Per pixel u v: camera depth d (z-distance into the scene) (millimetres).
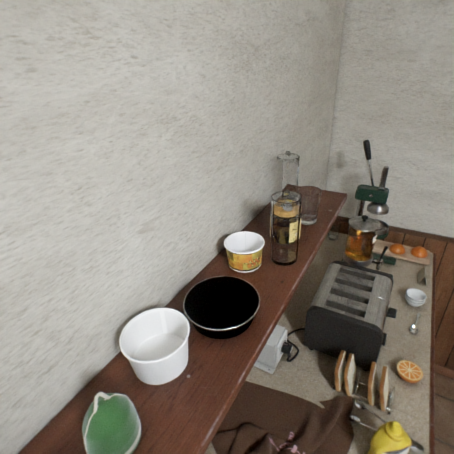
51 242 422
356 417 929
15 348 411
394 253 1633
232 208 860
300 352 1167
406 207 1672
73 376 503
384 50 1414
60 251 436
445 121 1422
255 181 955
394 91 1464
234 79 733
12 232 376
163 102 548
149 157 547
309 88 1214
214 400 491
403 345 1171
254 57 792
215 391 504
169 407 485
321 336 1111
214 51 644
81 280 477
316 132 1426
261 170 977
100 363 548
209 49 629
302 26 1023
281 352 1098
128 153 505
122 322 575
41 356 446
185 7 547
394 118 1513
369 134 1600
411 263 1585
